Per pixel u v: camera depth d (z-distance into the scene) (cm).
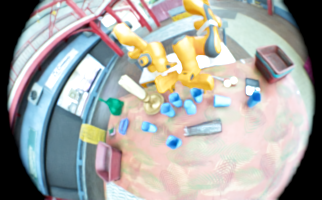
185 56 31.5
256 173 13.3
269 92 26.5
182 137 47.9
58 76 210.6
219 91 48.9
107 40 441.9
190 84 46.5
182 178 34.4
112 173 44.6
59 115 204.6
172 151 46.2
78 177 158.6
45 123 116.1
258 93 26.7
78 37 300.1
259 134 23.5
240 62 47.3
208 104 49.3
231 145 31.3
